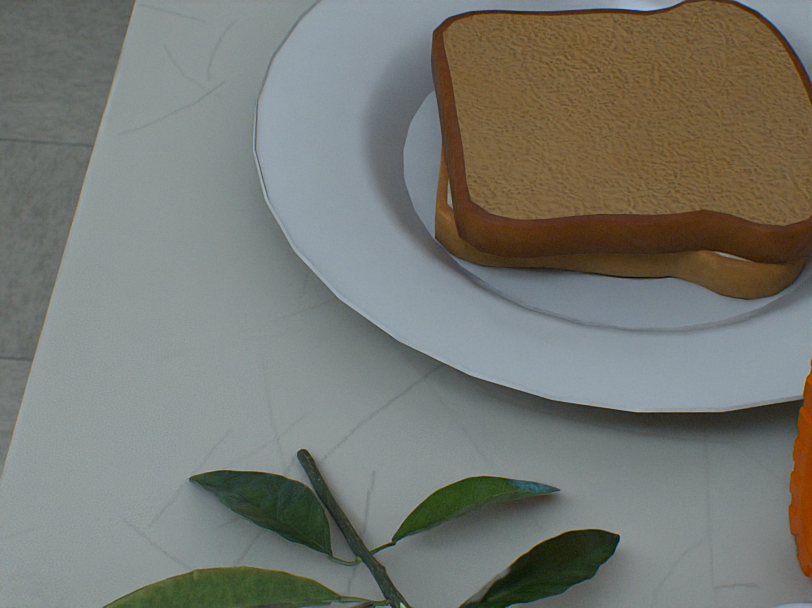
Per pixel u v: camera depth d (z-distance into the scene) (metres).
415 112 0.609
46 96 2.053
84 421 0.522
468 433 0.523
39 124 2.020
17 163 1.975
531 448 0.520
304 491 0.490
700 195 0.546
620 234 0.540
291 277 0.564
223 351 0.542
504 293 0.551
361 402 0.530
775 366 0.517
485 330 0.524
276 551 0.493
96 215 0.581
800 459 0.480
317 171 0.569
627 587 0.487
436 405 0.530
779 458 0.519
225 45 0.641
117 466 0.512
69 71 2.084
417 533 0.484
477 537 0.498
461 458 0.516
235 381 0.534
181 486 0.507
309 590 0.456
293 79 0.597
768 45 0.597
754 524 0.503
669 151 0.559
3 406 1.740
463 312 0.530
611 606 0.483
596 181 0.548
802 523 0.486
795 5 0.635
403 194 0.579
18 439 0.517
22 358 1.783
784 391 0.508
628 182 0.549
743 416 0.529
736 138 0.564
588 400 0.504
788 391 0.508
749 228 0.538
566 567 0.472
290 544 0.495
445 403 0.530
